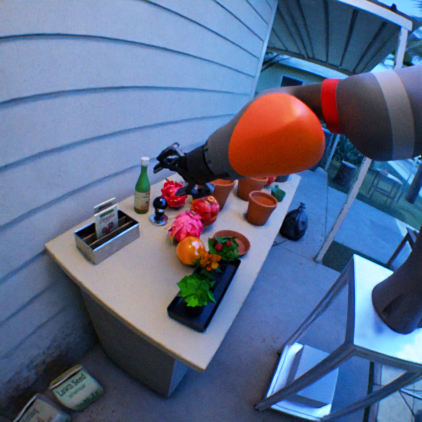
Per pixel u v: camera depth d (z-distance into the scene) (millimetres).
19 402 448
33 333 577
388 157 257
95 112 586
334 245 2379
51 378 685
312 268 1973
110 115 644
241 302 570
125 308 474
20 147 402
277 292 1655
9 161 384
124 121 711
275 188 1146
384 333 490
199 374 1013
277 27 2770
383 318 532
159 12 581
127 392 820
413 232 1704
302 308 1552
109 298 483
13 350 473
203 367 397
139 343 596
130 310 473
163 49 704
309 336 1338
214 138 387
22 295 513
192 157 441
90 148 631
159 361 596
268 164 336
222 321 509
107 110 624
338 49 2761
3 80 281
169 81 819
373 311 566
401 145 229
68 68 429
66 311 744
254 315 1437
